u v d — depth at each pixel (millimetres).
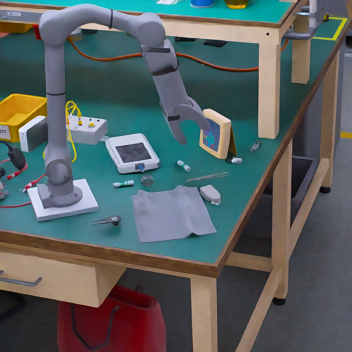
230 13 2513
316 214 3669
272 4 2570
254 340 2769
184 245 2123
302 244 3477
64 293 2290
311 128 3914
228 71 3066
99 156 2542
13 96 2794
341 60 3994
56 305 3187
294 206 3389
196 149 2559
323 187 3830
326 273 3302
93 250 2139
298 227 3267
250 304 3153
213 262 2056
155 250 2108
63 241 2158
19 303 3176
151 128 2691
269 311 3115
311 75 3009
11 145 2623
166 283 3282
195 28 2513
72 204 2275
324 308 3119
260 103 2555
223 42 3304
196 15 2508
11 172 2475
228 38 2494
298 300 3164
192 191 2343
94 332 2718
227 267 3358
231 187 2359
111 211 2272
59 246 2169
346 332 3000
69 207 2267
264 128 2589
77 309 2740
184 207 2249
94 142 2601
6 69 3153
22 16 2675
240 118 2731
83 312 2730
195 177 2414
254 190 2342
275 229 2993
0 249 2305
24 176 2452
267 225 3490
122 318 2661
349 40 5421
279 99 2846
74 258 2255
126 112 2799
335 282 3251
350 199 3765
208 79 3010
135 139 2570
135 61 3177
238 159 2463
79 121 2619
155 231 2179
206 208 2267
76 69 3130
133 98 2892
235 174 2421
